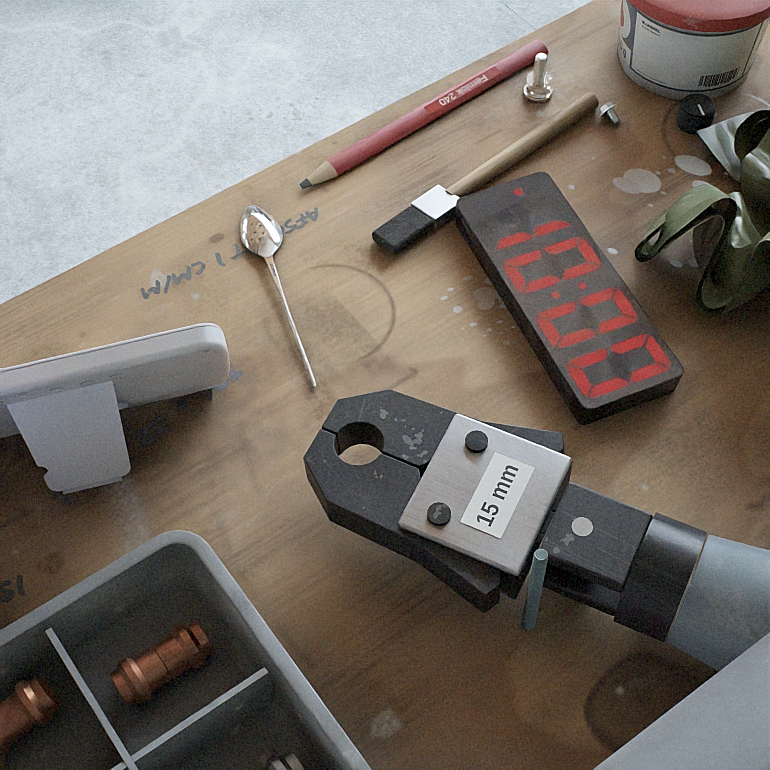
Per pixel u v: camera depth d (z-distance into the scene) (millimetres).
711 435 646
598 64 813
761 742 182
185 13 2226
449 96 788
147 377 601
